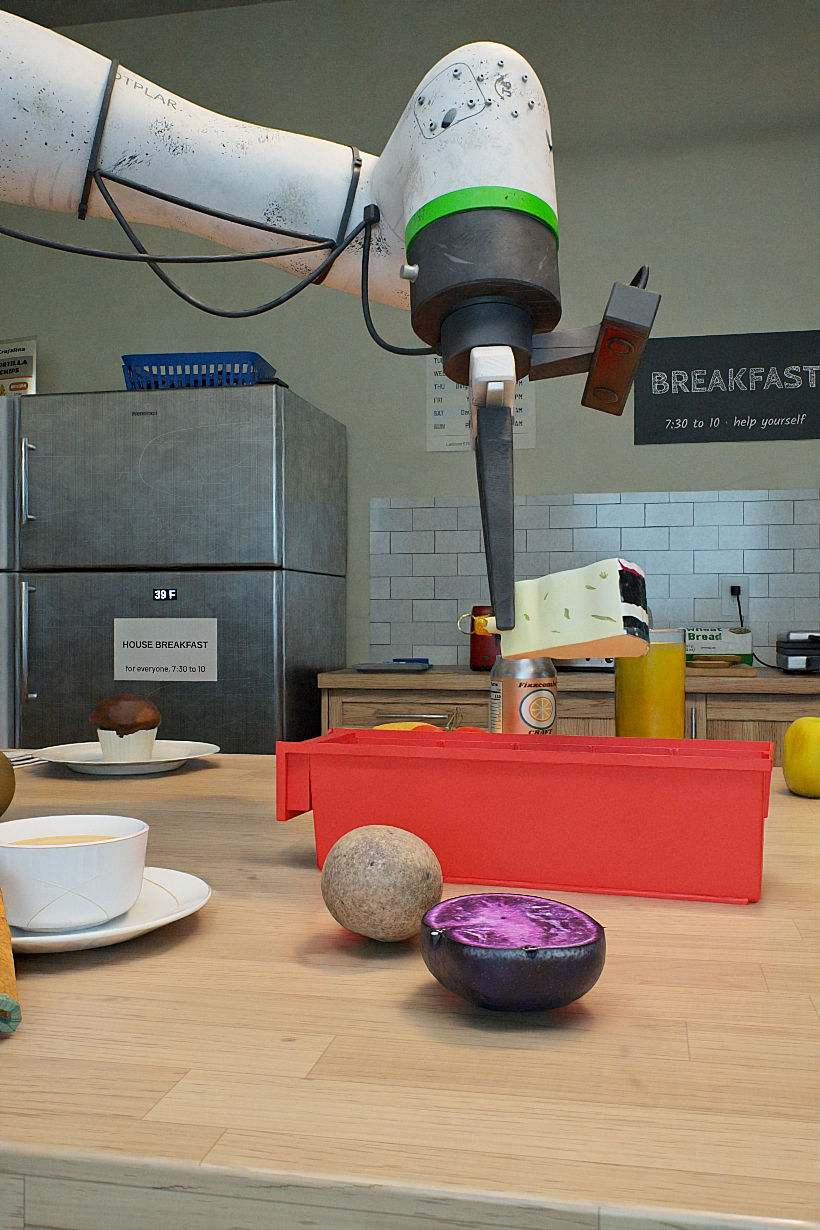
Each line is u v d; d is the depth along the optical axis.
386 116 3.776
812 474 3.509
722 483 3.562
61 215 4.012
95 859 0.552
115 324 3.971
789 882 0.689
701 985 0.498
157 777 1.140
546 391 3.672
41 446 3.180
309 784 0.720
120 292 3.968
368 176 0.847
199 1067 0.408
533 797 0.674
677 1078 0.398
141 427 3.120
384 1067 0.408
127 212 0.834
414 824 0.697
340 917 0.542
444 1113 0.370
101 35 3.981
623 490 3.623
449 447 3.728
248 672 3.060
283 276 3.849
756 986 0.496
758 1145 0.347
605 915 0.614
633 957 0.538
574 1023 0.452
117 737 1.182
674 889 0.650
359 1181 0.327
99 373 3.984
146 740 1.195
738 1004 0.473
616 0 3.626
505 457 0.700
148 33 3.945
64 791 1.050
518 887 0.675
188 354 3.320
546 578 0.687
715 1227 0.306
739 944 0.559
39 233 4.029
